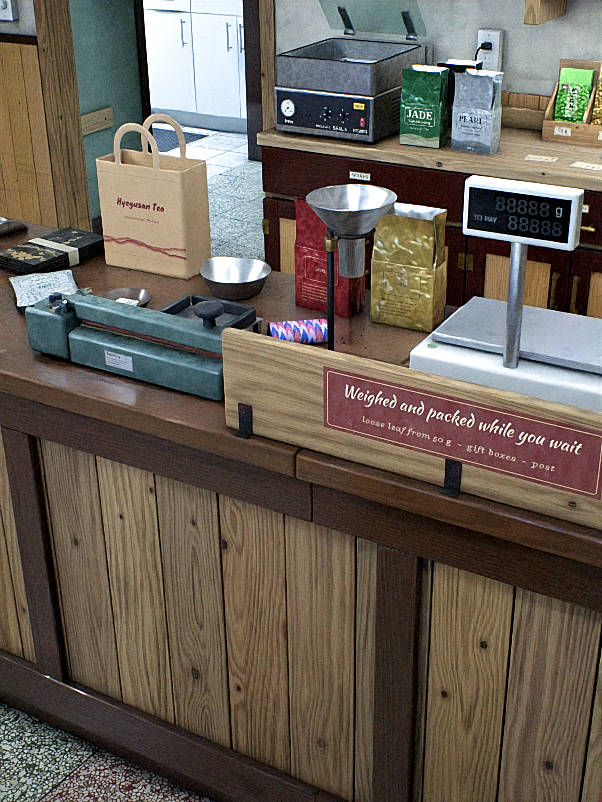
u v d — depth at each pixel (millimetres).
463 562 1656
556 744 1731
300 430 1720
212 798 2283
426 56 3505
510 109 3492
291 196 3551
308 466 1713
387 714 1868
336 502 1737
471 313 1894
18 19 4407
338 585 1835
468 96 3196
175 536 1994
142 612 2129
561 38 3360
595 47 3320
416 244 2052
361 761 1978
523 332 1821
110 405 1887
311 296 2211
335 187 1872
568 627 1631
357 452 1679
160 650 2146
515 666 1711
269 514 1855
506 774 1810
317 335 2063
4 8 4365
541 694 1707
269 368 1702
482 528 1591
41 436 2041
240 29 6804
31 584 2243
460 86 3200
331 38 3622
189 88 7217
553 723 1717
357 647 1871
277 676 2005
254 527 1885
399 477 1651
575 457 1491
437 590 1731
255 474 1802
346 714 1948
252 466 1799
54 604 2242
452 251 3312
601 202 3023
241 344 1712
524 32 3410
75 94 4550
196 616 2051
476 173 3173
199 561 1988
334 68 3287
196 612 2047
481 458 1568
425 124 3283
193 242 2371
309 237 2161
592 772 1719
